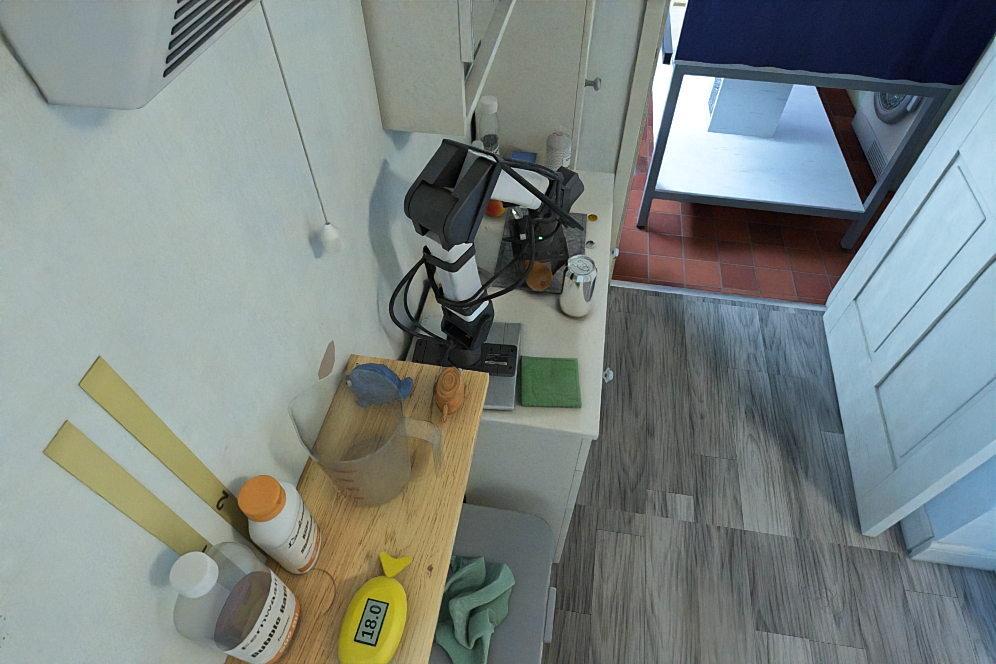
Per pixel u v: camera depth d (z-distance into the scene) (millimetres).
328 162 696
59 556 367
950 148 1591
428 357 1085
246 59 502
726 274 2450
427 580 647
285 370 655
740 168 2555
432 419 783
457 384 767
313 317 711
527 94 1422
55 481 357
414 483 723
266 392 617
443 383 765
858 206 2381
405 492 715
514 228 1145
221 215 497
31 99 309
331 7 648
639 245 2570
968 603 1593
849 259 2508
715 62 1985
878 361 1798
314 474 731
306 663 593
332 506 704
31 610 349
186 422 485
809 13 1814
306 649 602
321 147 672
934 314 1546
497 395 1041
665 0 1492
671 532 1737
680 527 1746
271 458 647
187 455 489
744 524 1750
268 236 580
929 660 1503
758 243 2577
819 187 2465
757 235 2612
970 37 1784
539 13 1268
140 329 417
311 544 635
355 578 649
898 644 1529
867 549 1696
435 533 682
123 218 387
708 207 2743
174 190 433
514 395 1043
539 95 1419
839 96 3432
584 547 1710
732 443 1930
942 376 1474
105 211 371
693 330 2250
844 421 1953
